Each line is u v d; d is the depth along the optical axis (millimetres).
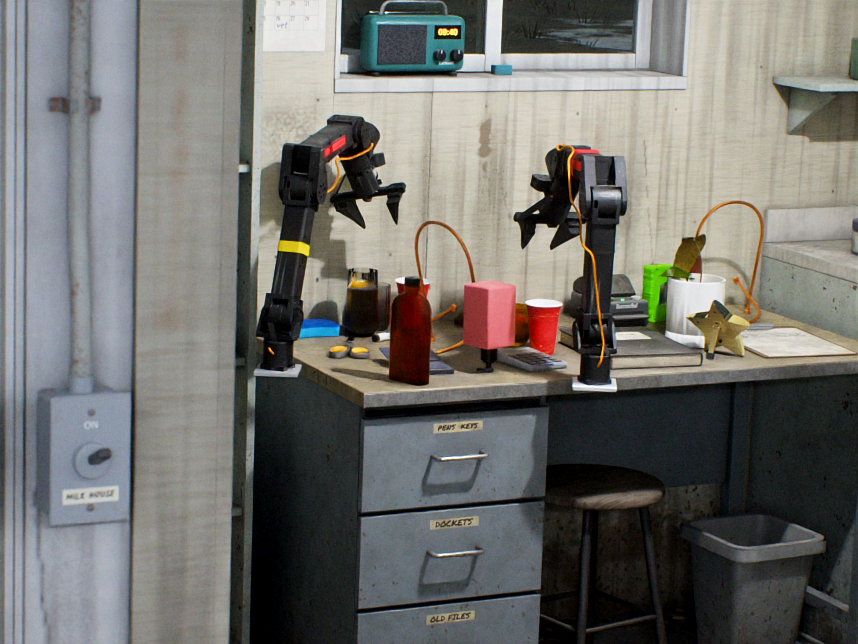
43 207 2095
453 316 5578
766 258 5888
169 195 2130
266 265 5355
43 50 2069
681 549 5970
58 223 2104
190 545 2201
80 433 2085
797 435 5806
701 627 5514
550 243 5651
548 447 5693
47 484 2101
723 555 5360
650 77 5677
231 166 2150
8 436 2116
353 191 5248
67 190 2102
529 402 5050
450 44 5483
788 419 5837
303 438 5104
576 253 5686
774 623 5429
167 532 2189
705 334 5279
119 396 2094
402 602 4934
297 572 5171
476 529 4976
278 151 5316
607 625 5289
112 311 2140
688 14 5690
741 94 5798
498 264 5603
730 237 5861
